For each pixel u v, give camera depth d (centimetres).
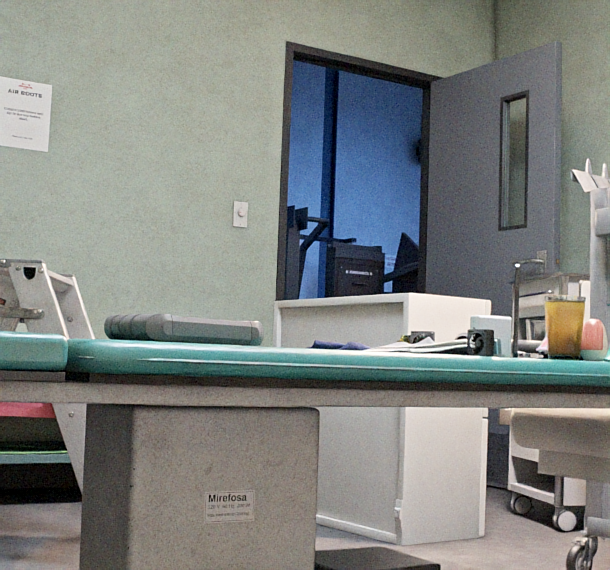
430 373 151.7
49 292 244.3
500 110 456.4
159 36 424.2
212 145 435.5
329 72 1319.2
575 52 475.0
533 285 353.6
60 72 400.3
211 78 436.6
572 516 325.9
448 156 485.9
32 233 391.6
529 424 234.2
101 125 408.7
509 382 161.0
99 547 158.7
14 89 389.8
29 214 391.2
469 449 309.1
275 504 161.4
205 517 154.6
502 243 449.6
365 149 1335.5
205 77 435.1
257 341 151.9
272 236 449.6
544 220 428.5
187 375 131.4
